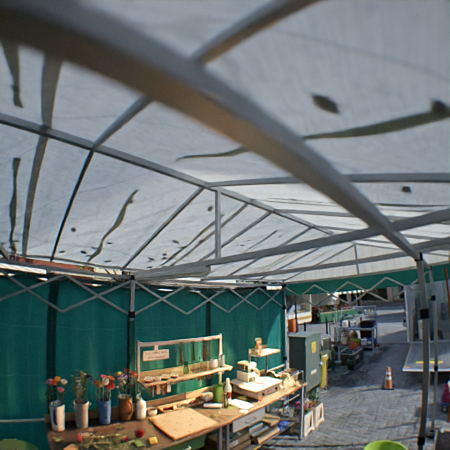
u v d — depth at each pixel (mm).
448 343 4158
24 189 1282
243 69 462
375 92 403
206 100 214
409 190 866
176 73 187
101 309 2323
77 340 2069
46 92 617
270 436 2385
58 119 898
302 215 2184
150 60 171
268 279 4188
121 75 178
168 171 1473
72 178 1371
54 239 1869
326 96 466
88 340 2140
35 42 132
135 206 1713
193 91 202
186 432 1680
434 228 1347
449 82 298
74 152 1214
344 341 7758
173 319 2854
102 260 2321
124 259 2445
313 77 424
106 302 2361
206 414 2071
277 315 4227
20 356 1698
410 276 2948
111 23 151
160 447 1459
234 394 2607
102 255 2219
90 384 2012
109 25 149
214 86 218
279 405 3739
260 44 384
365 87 400
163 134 902
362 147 631
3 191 1238
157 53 177
